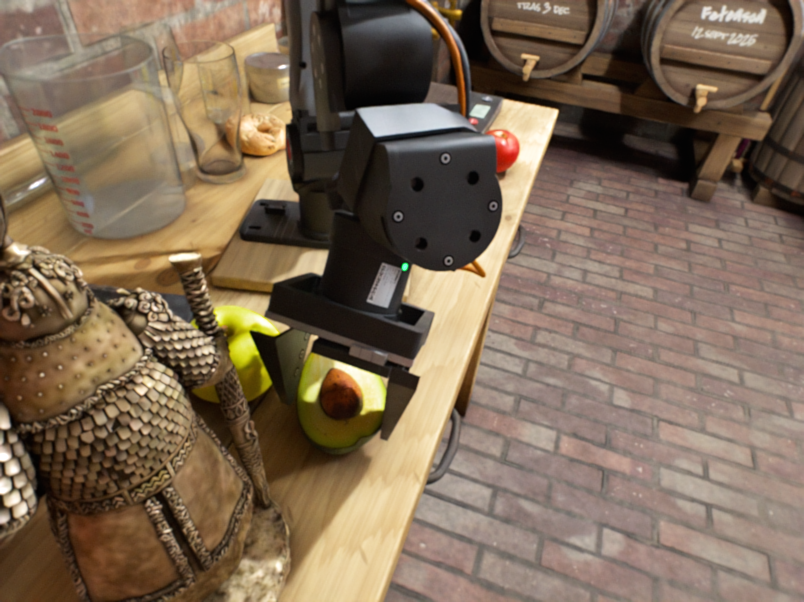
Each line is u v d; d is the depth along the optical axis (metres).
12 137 0.639
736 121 2.244
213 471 0.275
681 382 1.631
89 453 0.206
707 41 1.993
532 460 1.396
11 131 0.636
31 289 0.175
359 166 0.267
